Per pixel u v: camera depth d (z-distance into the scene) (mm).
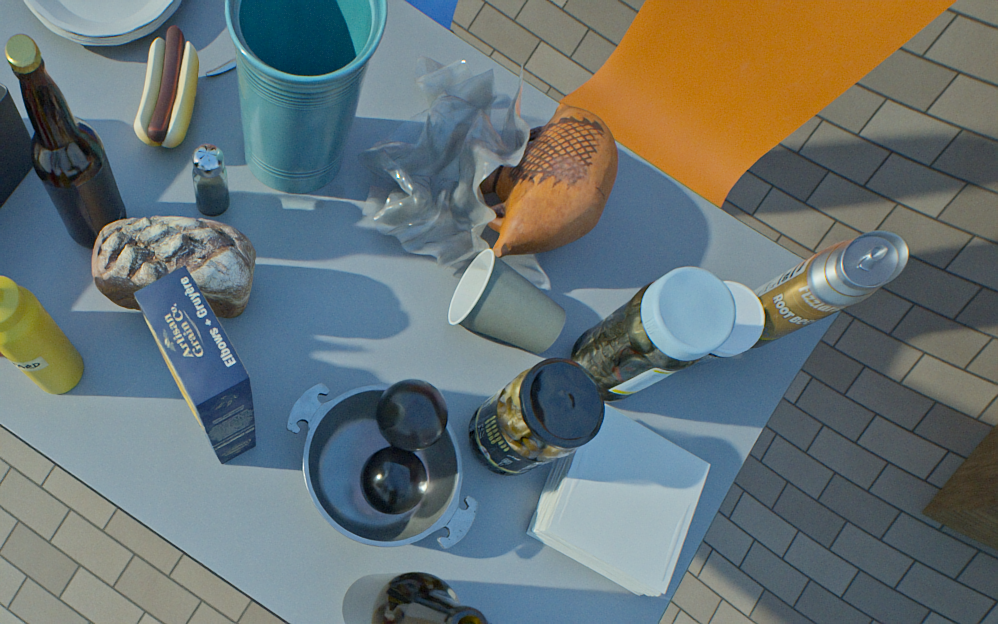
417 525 548
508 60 1373
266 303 584
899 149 1371
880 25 741
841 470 1340
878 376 1350
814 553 1331
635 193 595
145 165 590
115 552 1312
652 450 538
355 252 588
